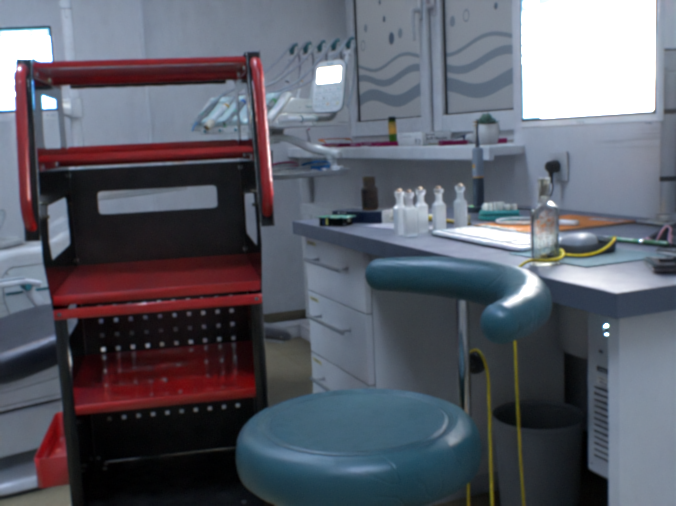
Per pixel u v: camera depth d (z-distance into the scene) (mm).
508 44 3025
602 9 1777
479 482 2326
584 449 2471
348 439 1191
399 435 1195
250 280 1846
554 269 1442
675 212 2059
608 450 1422
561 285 1333
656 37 1621
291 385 3436
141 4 3902
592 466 1466
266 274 4293
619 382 1268
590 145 2323
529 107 2099
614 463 1296
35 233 1690
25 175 1641
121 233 2216
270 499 1136
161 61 1782
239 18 4095
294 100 2960
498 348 2289
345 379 2297
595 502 2250
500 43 3070
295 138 3029
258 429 1234
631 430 1287
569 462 2075
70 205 2151
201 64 1821
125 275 2001
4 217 3791
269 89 4191
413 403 1326
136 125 3966
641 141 2142
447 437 1168
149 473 2192
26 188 1639
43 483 1867
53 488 2511
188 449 2322
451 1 3354
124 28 3897
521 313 1059
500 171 2741
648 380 1289
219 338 2906
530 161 2585
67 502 2407
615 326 1263
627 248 1642
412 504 1101
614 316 1225
